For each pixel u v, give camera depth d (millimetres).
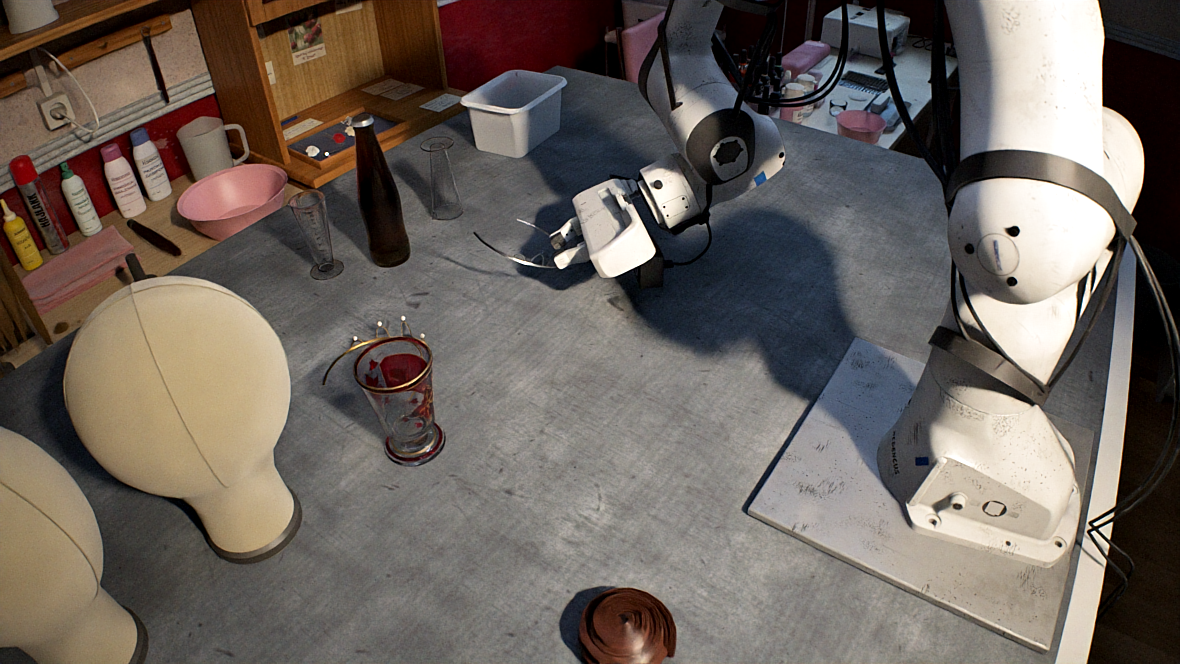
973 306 573
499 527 698
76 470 746
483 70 2433
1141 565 1574
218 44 1524
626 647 561
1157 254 2190
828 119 1814
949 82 2226
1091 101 426
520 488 735
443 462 763
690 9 772
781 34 2767
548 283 1009
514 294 990
